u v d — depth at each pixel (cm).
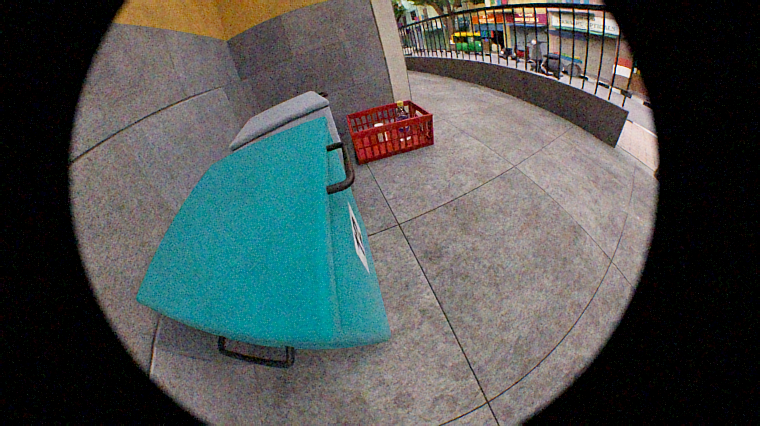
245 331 7.5
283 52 82.9
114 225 9.4
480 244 43.5
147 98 20.0
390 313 36.0
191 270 11.9
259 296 9.8
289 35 77.8
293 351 13.9
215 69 55.3
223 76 62.8
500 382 12.6
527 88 107.4
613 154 37.1
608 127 40.4
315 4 70.1
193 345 13.8
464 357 21.3
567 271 23.5
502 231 43.7
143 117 19.3
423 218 57.2
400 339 29.8
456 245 46.1
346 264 17.9
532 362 12.3
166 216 23.8
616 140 35.8
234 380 15.4
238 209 18.9
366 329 14.9
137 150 17.7
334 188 19.4
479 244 43.6
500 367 15.6
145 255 14.5
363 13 80.0
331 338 7.6
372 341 18.5
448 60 201.5
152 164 22.2
